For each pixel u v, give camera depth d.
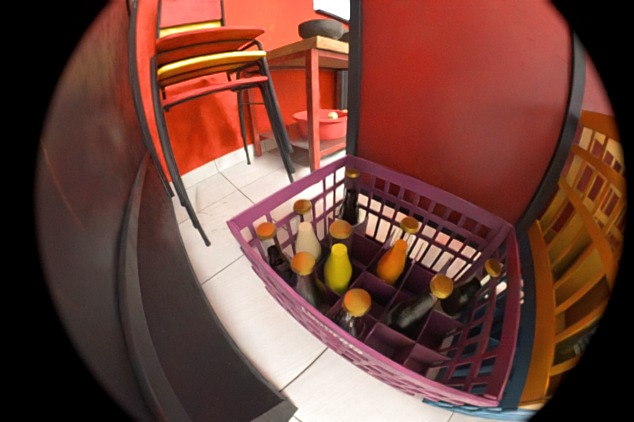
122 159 0.182
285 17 0.669
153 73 0.211
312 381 0.217
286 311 0.344
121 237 0.114
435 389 0.070
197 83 0.563
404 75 0.275
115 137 0.153
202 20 0.349
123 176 0.174
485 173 0.256
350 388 0.204
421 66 0.243
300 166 0.898
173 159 0.355
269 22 0.630
